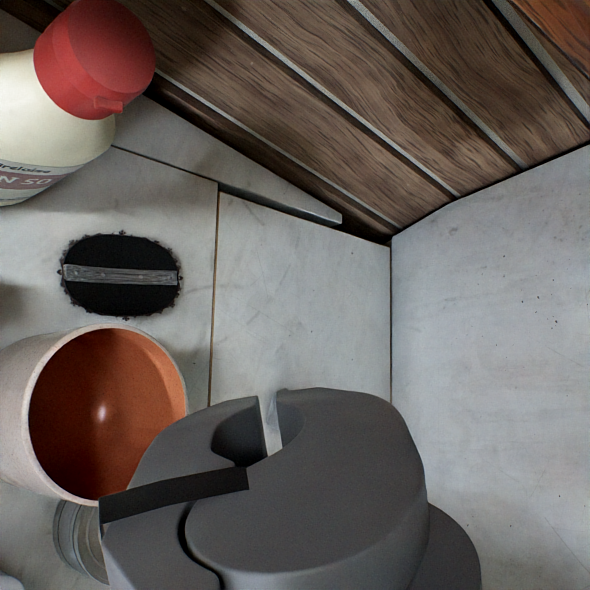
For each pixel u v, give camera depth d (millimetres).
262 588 98
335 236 514
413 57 396
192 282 409
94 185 367
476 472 477
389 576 103
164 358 301
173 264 390
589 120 443
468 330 498
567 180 455
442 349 513
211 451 146
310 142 462
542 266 460
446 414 502
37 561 323
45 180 287
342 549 100
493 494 465
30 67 220
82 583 338
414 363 531
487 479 470
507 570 450
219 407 195
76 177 360
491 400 476
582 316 435
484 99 418
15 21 344
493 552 459
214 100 420
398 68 396
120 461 323
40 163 260
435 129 449
